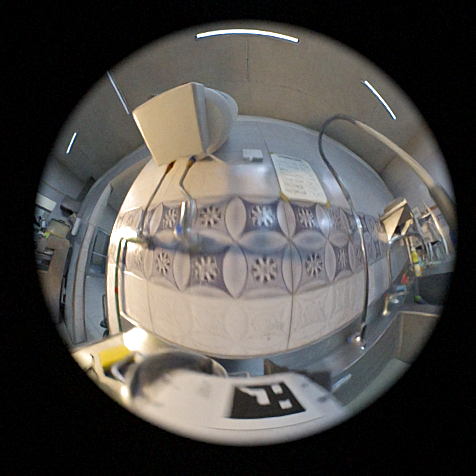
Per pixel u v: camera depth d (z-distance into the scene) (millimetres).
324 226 343
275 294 267
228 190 379
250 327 229
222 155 467
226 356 167
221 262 294
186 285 265
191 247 291
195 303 248
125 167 605
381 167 944
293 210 358
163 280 262
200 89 90
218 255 301
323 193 392
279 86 473
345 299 240
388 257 218
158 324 195
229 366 143
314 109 689
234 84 485
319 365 101
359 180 548
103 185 565
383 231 364
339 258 301
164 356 91
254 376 121
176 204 357
